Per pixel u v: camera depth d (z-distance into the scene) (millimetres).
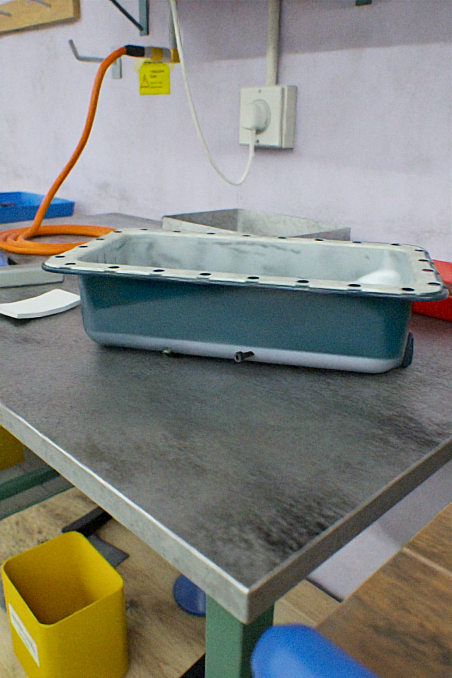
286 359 471
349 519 302
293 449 361
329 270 581
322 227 864
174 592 1027
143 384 446
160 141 1127
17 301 642
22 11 1337
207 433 378
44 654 774
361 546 1001
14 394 425
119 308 483
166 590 1042
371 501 316
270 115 878
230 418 398
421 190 774
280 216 922
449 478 846
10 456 1745
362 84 798
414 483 353
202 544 278
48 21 1272
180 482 326
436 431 386
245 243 592
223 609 331
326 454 357
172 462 345
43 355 497
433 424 395
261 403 420
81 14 1211
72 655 793
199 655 916
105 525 1205
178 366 480
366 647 225
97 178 1311
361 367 459
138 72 1125
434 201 764
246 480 329
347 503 311
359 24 781
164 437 372
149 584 1054
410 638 230
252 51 918
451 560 271
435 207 765
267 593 262
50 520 1217
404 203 795
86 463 342
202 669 864
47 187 1482
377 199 823
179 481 327
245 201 1005
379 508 325
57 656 776
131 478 328
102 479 327
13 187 1617
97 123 1261
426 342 546
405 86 756
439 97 728
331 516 300
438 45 714
